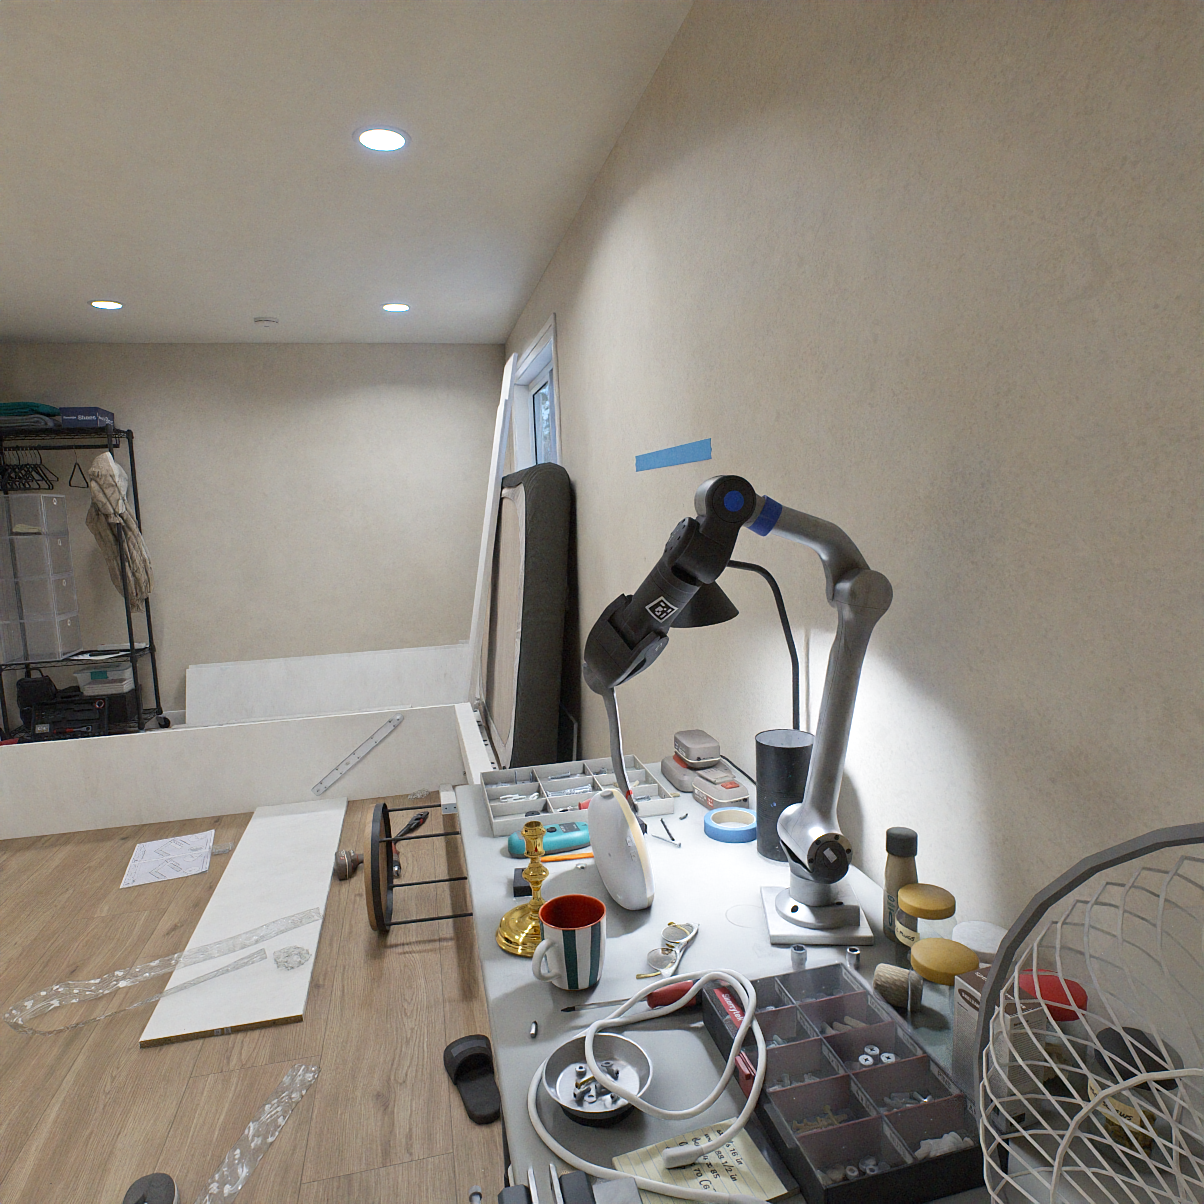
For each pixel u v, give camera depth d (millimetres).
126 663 4775
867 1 1090
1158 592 721
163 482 4867
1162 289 695
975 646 971
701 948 1029
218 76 1908
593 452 2929
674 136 1877
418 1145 1619
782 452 1445
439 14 1708
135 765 3377
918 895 957
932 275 1002
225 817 3458
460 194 2720
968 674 987
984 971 759
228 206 2725
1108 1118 664
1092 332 772
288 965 2258
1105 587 778
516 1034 873
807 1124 715
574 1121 742
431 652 5331
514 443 5005
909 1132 651
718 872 1239
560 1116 751
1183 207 670
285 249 3203
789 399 1404
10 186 2460
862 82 1117
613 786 1628
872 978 948
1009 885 937
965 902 1019
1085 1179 652
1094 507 785
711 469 1792
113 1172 1564
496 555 4402
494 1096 1720
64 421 4379
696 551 971
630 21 1763
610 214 2482
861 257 1154
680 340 1934
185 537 4931
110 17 1653
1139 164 707
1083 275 777
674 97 1858
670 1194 648
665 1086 785
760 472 1542
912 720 1109
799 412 1371
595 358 2803
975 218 919
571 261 3083
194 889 2789
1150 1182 644
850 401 1211
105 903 2702
